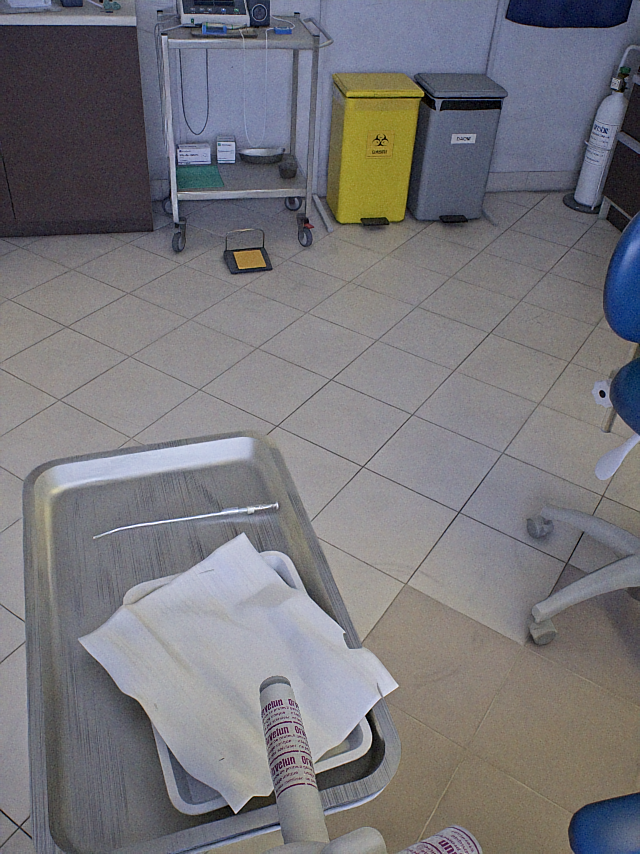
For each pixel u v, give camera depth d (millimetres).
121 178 3003
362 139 3161
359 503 2028
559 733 1541
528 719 1562
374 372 2509
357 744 646
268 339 2630
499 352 2645
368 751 653
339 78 3151
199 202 3504
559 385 2508
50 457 2103
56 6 2650
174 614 733
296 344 2615
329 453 2180
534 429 2317
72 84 2753
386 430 2275
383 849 418
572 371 2577
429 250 3242
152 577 791
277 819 579
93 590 774
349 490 2065
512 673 1646
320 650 694
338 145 3241
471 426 2312
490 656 1676
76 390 2346
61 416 2244
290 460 2147
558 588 1837
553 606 1643
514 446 2249
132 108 2847
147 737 655
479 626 1738
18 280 2857
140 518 855
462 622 1744
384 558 1882
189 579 764
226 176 3110
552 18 3276
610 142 3481
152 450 902
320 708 664
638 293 1365
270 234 3280
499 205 3669
